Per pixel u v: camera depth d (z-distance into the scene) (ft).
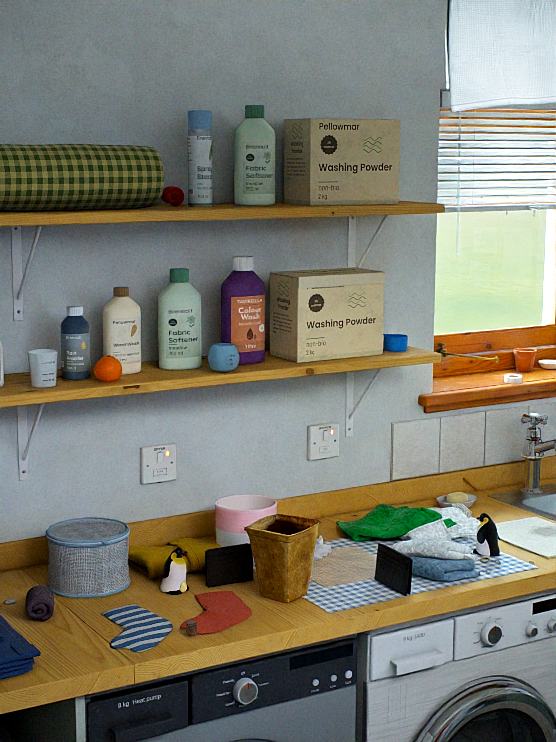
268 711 8.203
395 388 10.645
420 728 8.884
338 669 8.425
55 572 8.571
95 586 8.510
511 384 11.216
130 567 9.134
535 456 10.998
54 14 8.676
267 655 8.124
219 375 8.870
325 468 10.407
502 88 5.267
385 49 10.078
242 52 9.443
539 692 9.390
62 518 9.283
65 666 7.400
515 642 9.168
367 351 9.683
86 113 8.900
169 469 9.619
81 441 9.265
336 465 10.459
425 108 10.362
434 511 9.867
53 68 8.730
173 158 9.291
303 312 9.336
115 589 8.592
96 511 9.414
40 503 9.177
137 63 9.036
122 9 8.917
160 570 8.830
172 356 9.028
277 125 9.688
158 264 9.361
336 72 9.882
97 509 9.415
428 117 10.391
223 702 7.999
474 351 11.821
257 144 9.073
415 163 10.395
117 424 9.392
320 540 9.492
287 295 9.416
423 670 8.785
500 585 8.823
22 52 8.604
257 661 8.095
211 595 8.526
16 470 9.044
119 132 9.047
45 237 8.888
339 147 9.305
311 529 8.436
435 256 10.646
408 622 8.636
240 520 9.125
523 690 9.122
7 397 8.101
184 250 9.451
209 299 9.621
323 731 8.458
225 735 8.061
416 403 10.783
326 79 9.846
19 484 9.072
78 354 8.620
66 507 9.286
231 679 8.003
